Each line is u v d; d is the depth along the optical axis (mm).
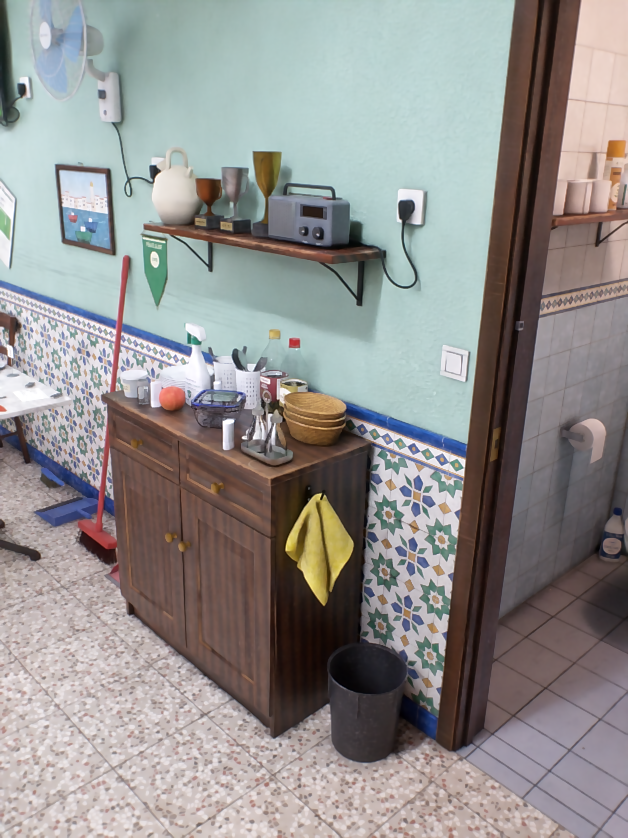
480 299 1856
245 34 2247
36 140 3368
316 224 2010
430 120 1845
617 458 3324
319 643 2337
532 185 1731
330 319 2256
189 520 2345
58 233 3415
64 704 2425
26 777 2145
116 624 2832
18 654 2651
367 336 2161
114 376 3111
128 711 2404
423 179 1899
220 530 2226
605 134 2482
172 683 2534
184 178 2415
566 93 1724
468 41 1723
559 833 2021
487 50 1694
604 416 3101
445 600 2172
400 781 2171
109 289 3190
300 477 2063
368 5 1902
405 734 2345
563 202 2176
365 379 2206
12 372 3257
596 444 2807
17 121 3462
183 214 2451
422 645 2284
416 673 2332
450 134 1813
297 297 2341
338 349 2260
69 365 3645
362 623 2467
